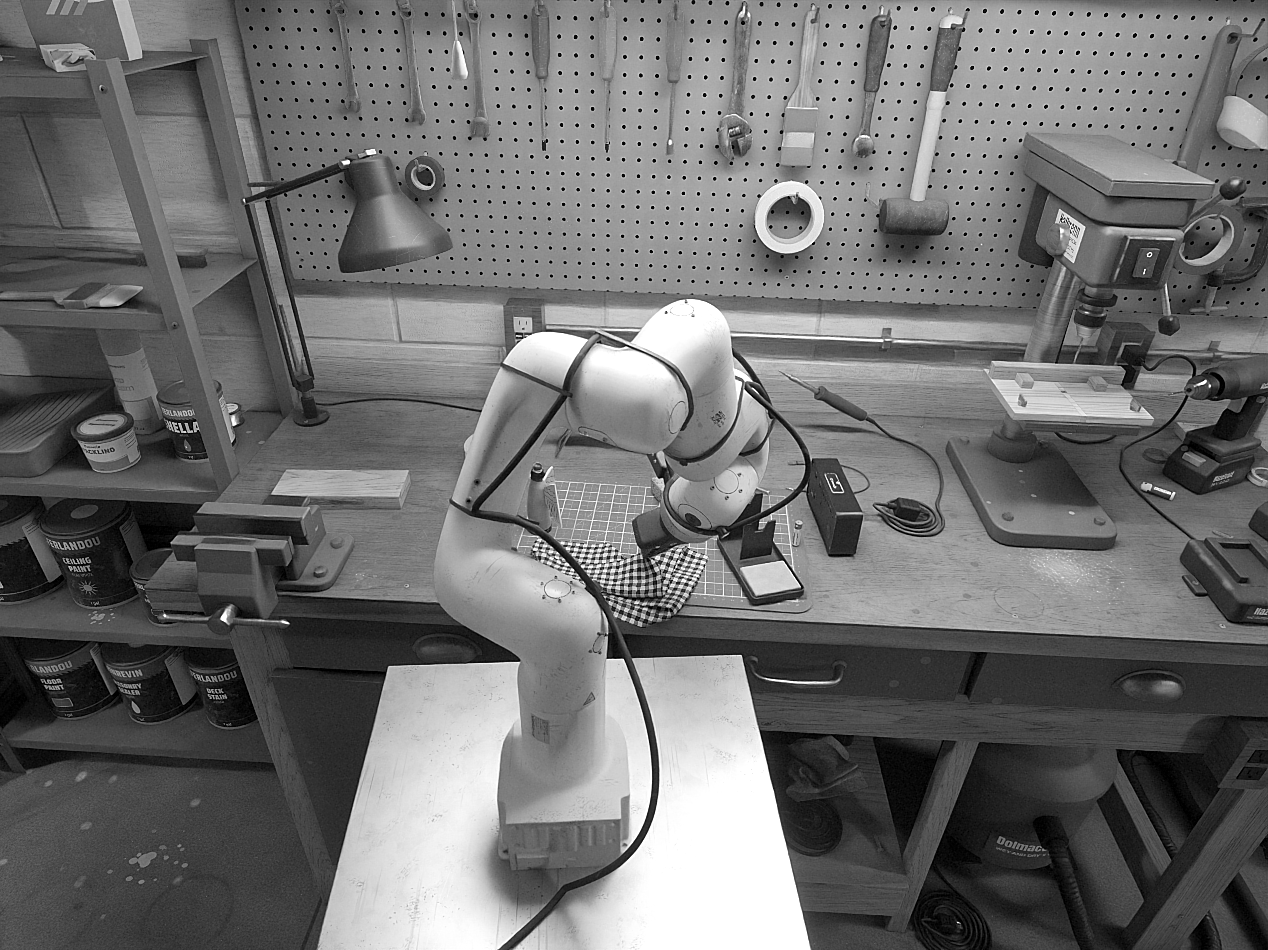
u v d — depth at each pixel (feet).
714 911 2.406
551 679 2.214
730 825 2.644
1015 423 4.446
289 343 4.703
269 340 5.029
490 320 5.007
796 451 4.755
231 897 5.425
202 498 4.648
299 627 3.877
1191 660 3.570
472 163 4.417
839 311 4.863
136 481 4.692
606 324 4.993
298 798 4.740
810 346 4.995
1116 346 4.711
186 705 6.214
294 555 3.578
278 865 5.621
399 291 4.933
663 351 2.189
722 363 2.347
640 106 4.217
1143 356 4.607
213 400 4.329
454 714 3.000
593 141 4.324
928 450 4.797
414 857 2.528
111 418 4.781
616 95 4.194
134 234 4.824
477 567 2.293
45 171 4.636
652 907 2.412
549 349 2.264
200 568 3.262
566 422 2.271
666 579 3.708
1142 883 5.252
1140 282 3.432
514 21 4.031
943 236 4.505
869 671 3.847
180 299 3.992
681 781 2.780
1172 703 3.865
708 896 2.444
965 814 5.457
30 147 4.575
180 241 4.829
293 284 4.942
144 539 6.127
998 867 5.724
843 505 3.855
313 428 4.857
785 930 2.364
